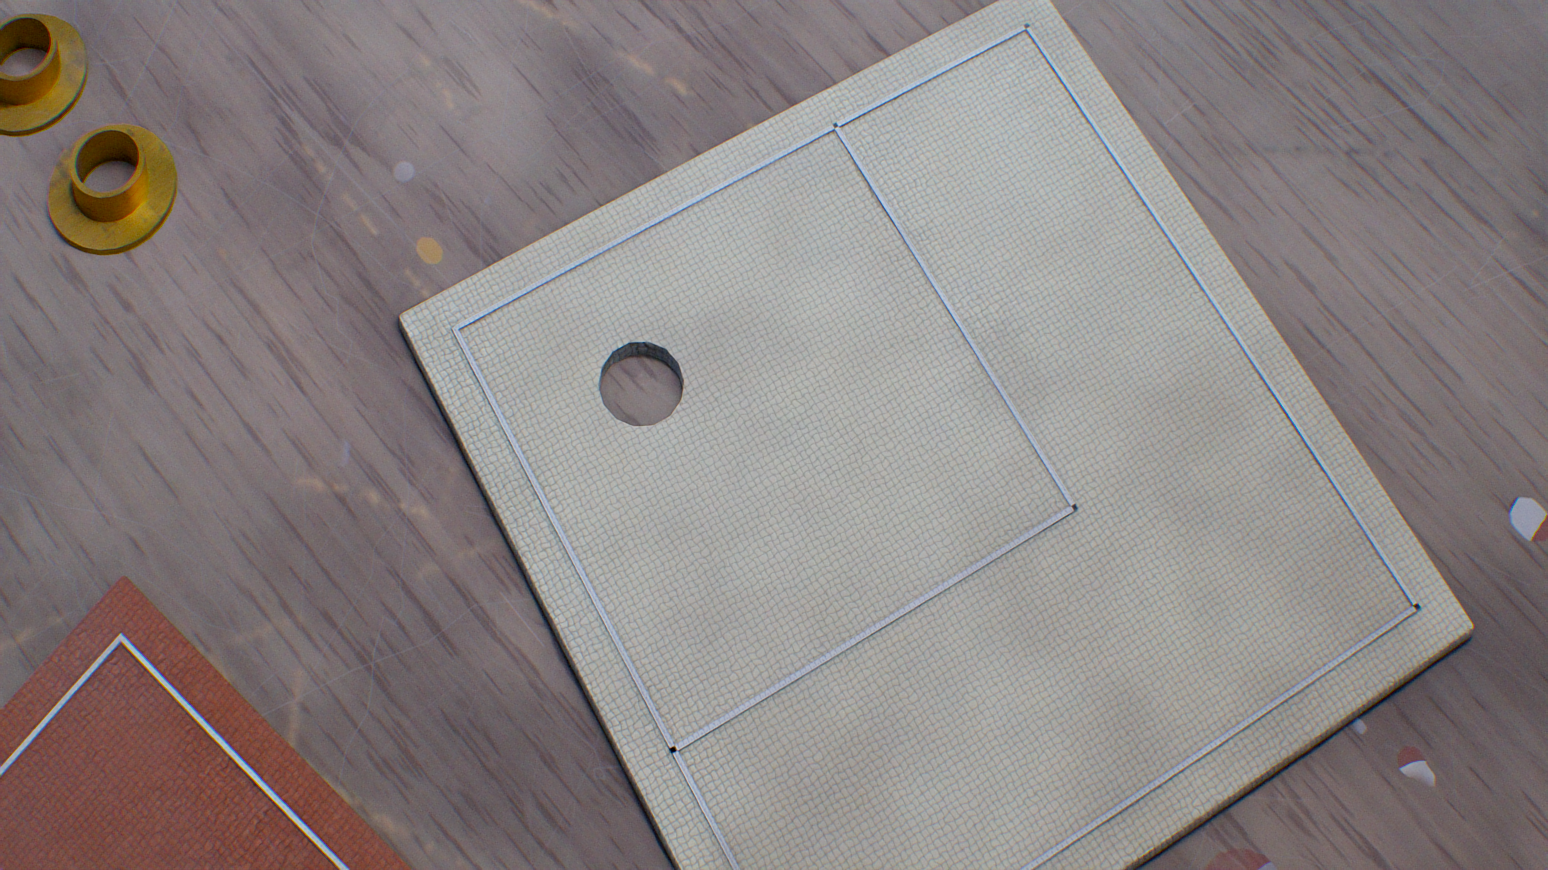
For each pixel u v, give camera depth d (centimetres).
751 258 55.8
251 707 50.4
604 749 50.6
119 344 54.6
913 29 59.5
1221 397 54.7
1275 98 59.0
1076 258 56.2
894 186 56.9
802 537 52.7
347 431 53.8
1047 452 53.8
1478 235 57.4
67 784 49.3
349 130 57.5
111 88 57.8
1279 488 53.7
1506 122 59.0
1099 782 50.3
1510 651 52.4
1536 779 51.0
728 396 54.2
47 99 57.5
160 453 53.3
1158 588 52.4
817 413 54.1
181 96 57.8
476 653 51.5
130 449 53.4
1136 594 52.3
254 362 54.5
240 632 51.5
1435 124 58.9
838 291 55.5
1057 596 52.2
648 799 49.8
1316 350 55.7
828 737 50.6
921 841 49.6
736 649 51.4
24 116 57.2
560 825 49.8
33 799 49.2
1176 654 51.7
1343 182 58.0
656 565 52.2
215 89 57.9
